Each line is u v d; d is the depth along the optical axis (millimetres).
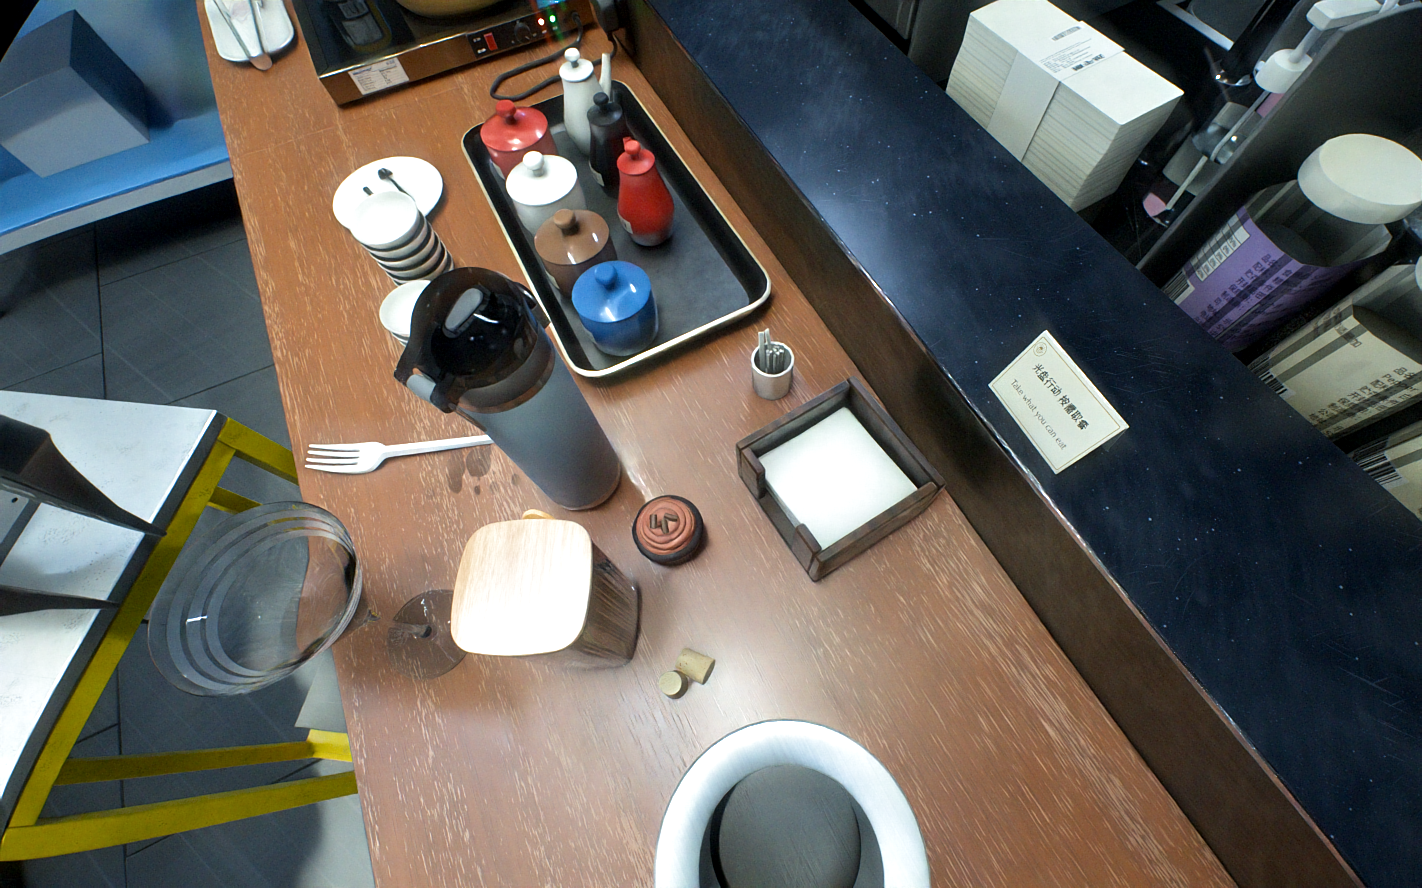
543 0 836
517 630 343
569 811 446
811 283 617
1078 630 447
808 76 620
